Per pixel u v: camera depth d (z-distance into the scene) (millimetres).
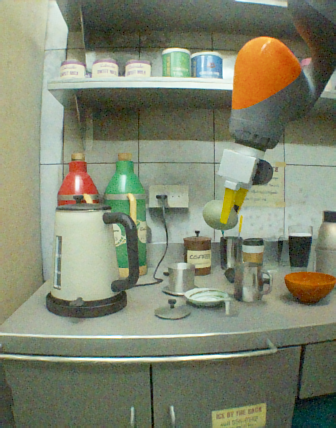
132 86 893
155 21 1046
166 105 1102
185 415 615
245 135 619
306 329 616
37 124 1037
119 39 1112
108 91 922
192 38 1133
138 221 1009
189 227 1172
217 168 1168
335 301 741
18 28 797
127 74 947
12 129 822
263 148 638
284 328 612
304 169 1195
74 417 597
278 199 1191
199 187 1167
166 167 1154
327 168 1203
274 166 1183
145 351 592
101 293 693
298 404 983
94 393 597
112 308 698
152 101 1047
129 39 1115
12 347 571
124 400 603
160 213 1161
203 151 1160
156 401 608
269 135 612
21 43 833
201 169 1164
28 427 590
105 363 536
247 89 595
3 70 733
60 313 674
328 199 1210
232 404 622
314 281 804
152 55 1125
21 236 901
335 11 443
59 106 1110
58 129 1114
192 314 701
